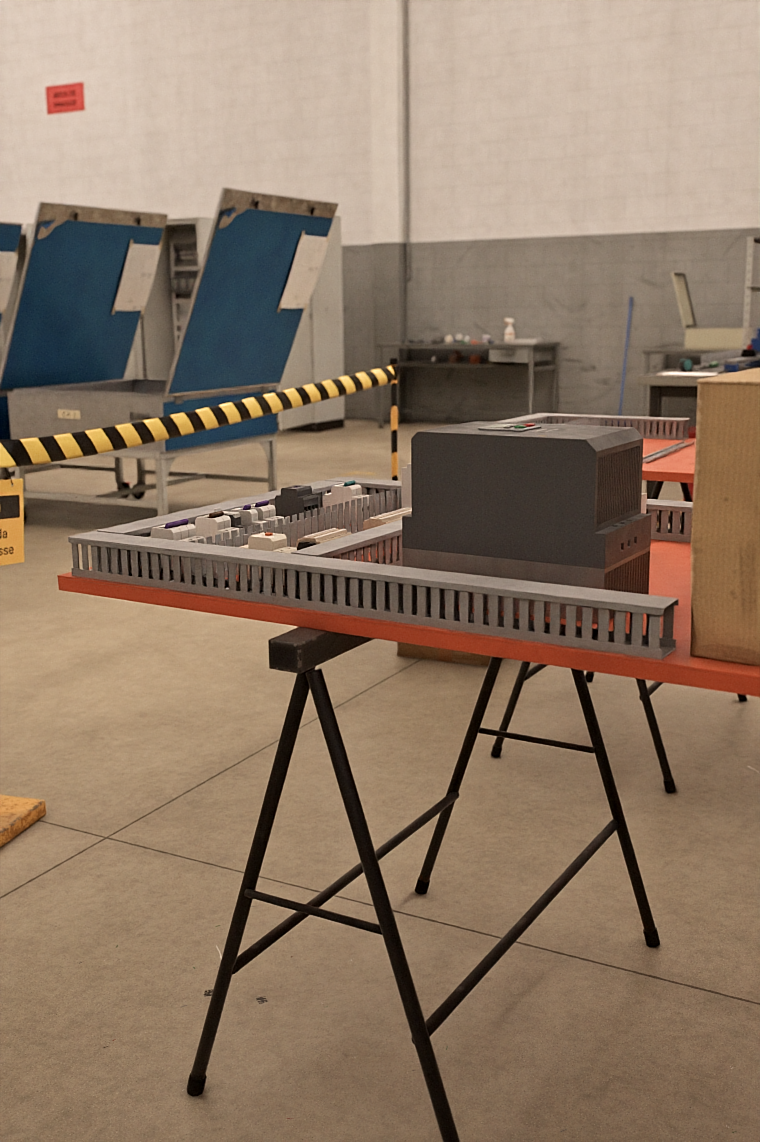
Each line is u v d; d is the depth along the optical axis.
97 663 4.188
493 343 11.774
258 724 3.548
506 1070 1.923
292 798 3.006
